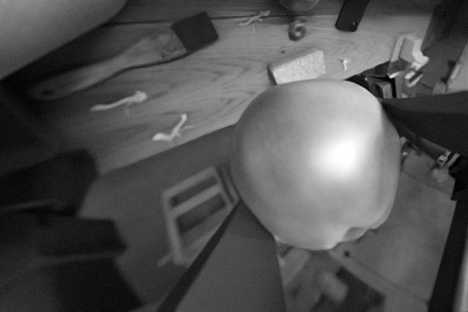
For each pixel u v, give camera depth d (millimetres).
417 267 700
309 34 264
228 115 132
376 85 206
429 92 1998
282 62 214
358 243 866
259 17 163
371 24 439
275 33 198
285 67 209
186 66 75
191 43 76
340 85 51
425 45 1122
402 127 189
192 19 74
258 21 165
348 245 835
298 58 239
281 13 197
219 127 115
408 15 637
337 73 380
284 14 204
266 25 179
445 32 1622
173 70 60
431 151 154
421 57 685
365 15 403
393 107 52
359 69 469
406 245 1015
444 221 1505
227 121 129
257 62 178
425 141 163
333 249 717
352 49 404
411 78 665
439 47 1867
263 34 178
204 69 98
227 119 130
